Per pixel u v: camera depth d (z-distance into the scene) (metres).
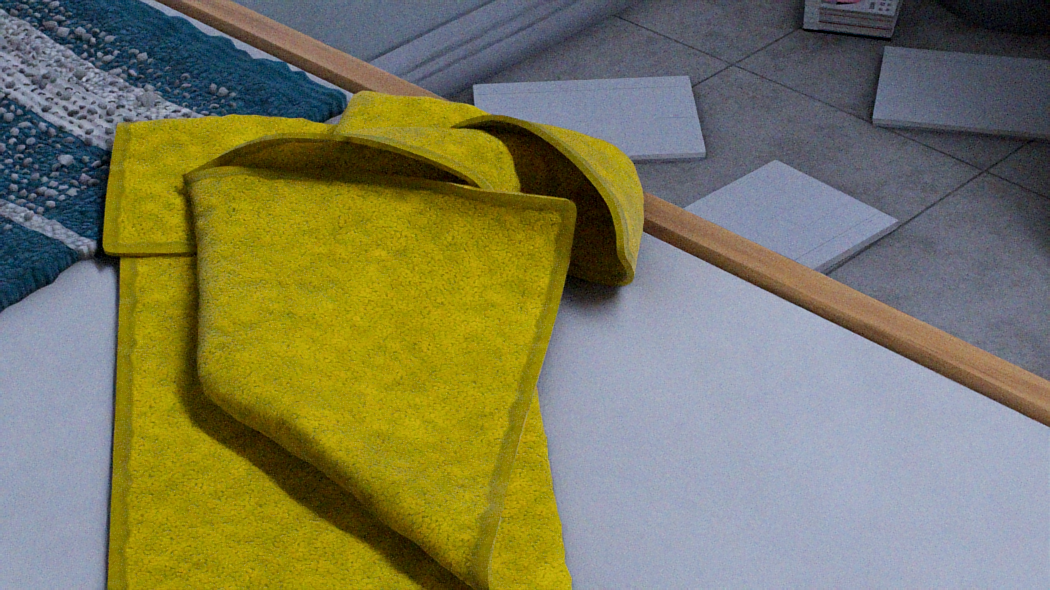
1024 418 0.599
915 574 0.553
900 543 0.562
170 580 0.555
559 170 0.667
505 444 0.586
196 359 0.605
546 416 0.604
